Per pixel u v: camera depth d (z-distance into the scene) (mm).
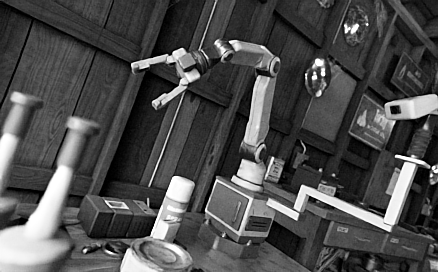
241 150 1029
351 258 2837
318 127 2402
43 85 1297
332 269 2477
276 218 1734
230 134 1917
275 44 1981
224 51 738
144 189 1599
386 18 2554
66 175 246
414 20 2683
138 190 1581
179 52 714
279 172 1944
